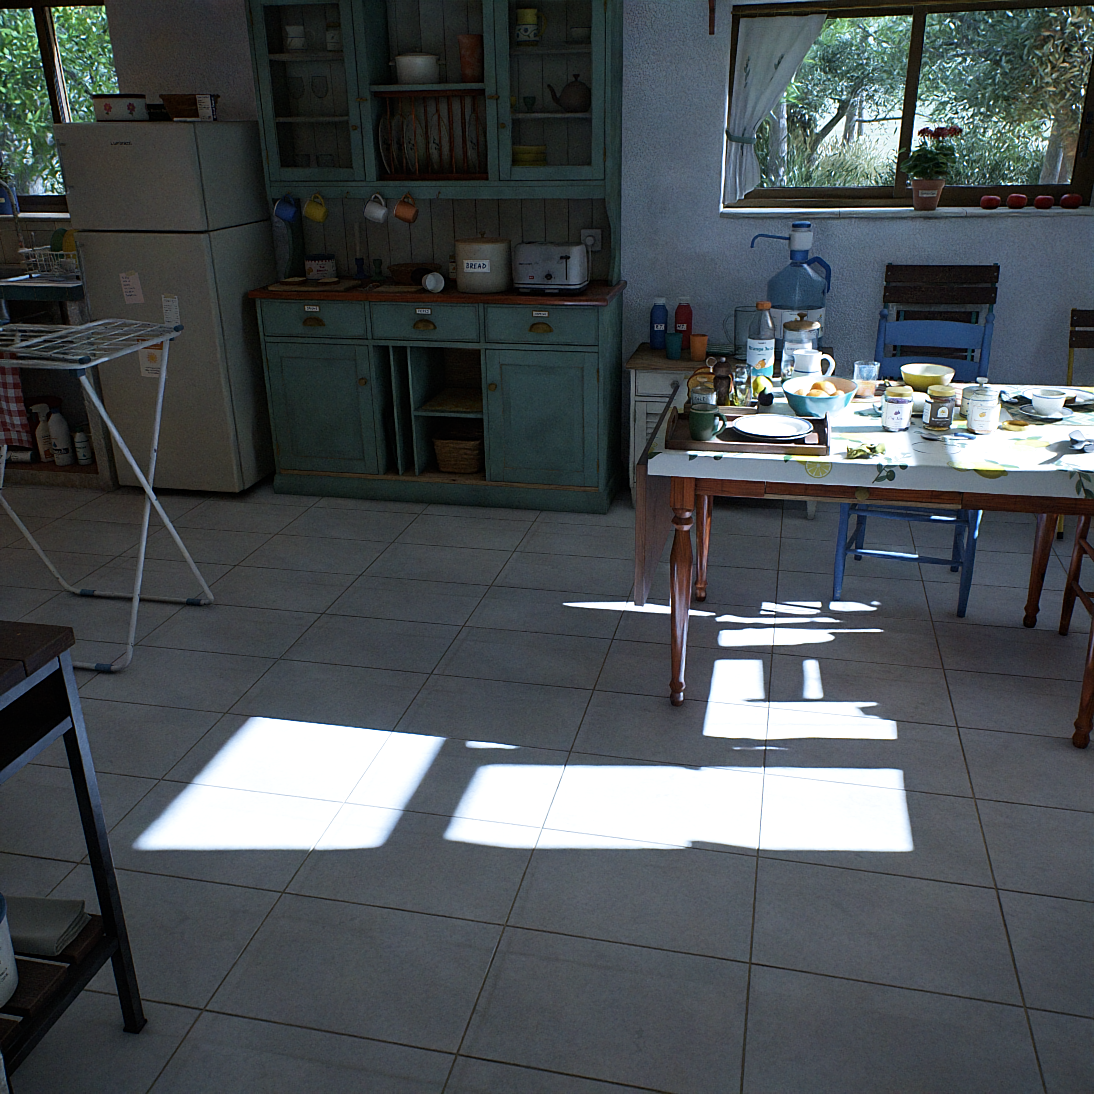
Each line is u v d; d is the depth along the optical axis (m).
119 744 2.883
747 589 3.739
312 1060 1.907
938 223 4.218
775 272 4.424
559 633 3.447
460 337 4.336
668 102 4.275
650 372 4.276
